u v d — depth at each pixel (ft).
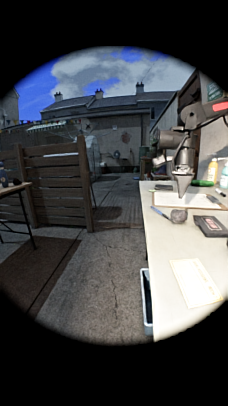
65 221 5.869
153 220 1.467
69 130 22.757
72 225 6.182
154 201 2.008
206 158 4.173
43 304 2.650
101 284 3.237
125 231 5.591
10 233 5.556
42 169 5.255
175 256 0.928
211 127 3.718
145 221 1.458
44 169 5.243
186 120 1.161
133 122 21.001
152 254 0.966
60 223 5.944
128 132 21.589
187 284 0.692
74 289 3.093
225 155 3.151
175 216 1.334
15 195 5.859
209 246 0.993
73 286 3.179
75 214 5.681
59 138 23.428
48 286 3.140
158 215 1.580
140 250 4.437
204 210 1.646
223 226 1.161
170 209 1.732
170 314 0.549
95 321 2.356
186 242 1.070
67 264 3.914
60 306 2.648
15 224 6.379
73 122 22.241
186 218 1.472
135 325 2.255
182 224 1.353
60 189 5.414
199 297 0.603
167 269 0.822
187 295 0.627
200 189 2.602
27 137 24.156
